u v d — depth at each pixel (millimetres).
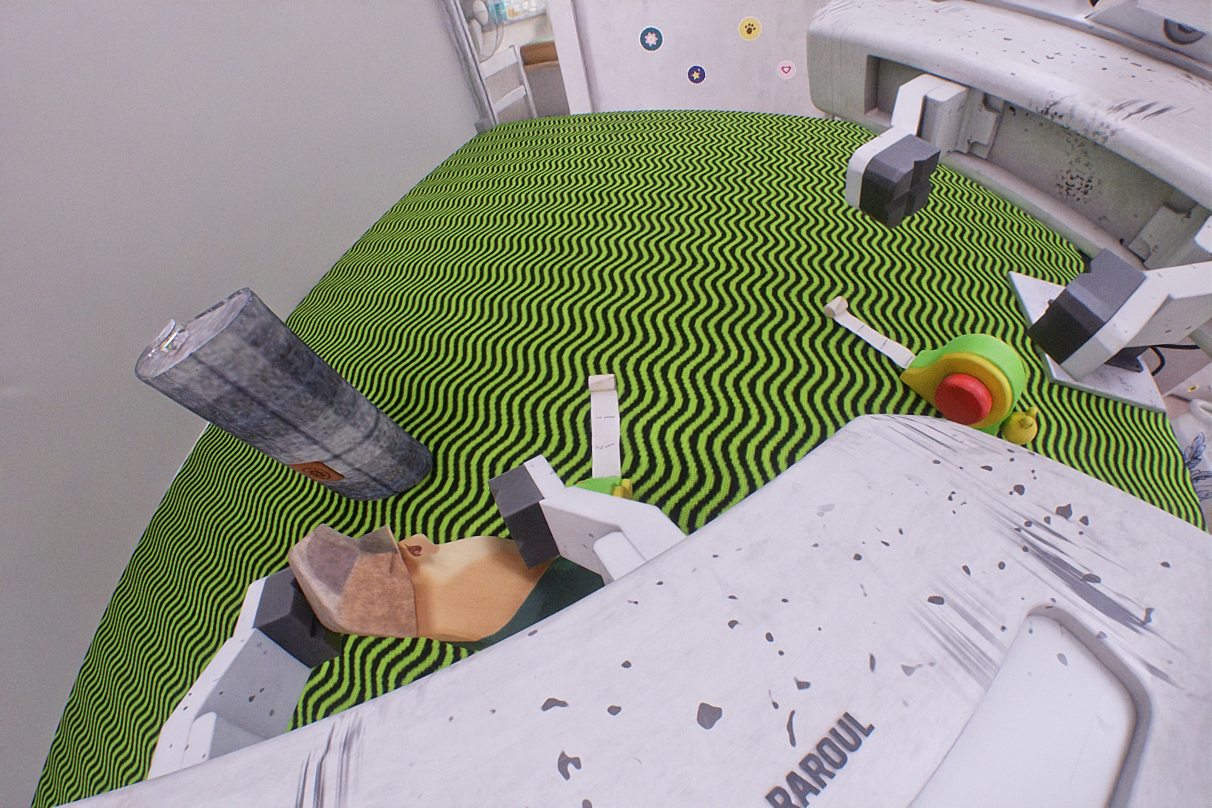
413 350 368
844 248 348
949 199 377
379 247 516
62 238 191
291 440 190
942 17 65
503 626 72
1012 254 310
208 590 257
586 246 410
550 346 336
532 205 487
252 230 387
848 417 252
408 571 66
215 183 323
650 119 615
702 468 253
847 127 518
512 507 74
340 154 472
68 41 131
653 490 251
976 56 56
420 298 416
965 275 304
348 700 200
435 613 65
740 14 658
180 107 253
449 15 538
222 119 302
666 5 690
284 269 447
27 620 174
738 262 357
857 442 57
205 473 337
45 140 149
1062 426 207
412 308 408
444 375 341
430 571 69
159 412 321
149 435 312
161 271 294
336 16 370
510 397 313
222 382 142
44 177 160
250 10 270
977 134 70
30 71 115
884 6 77
